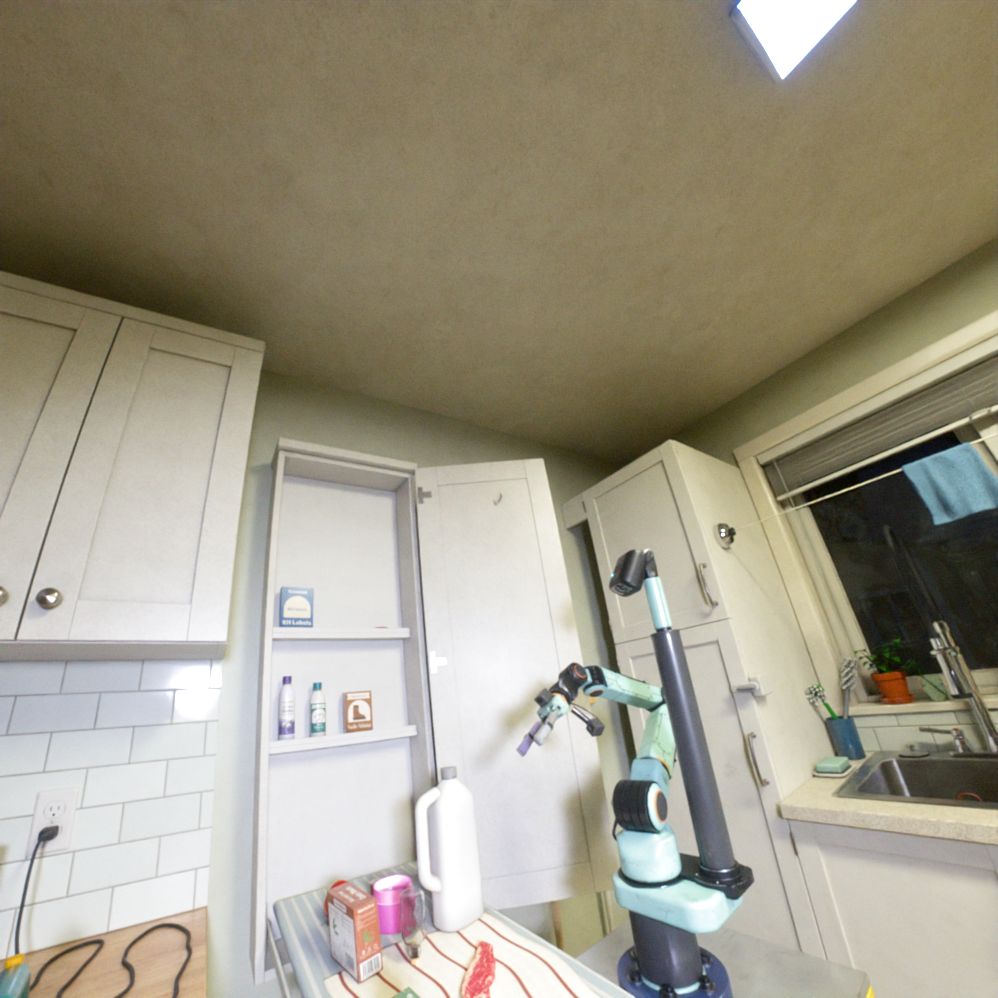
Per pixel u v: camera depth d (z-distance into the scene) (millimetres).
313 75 705
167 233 931
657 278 1223
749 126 843
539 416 1863
